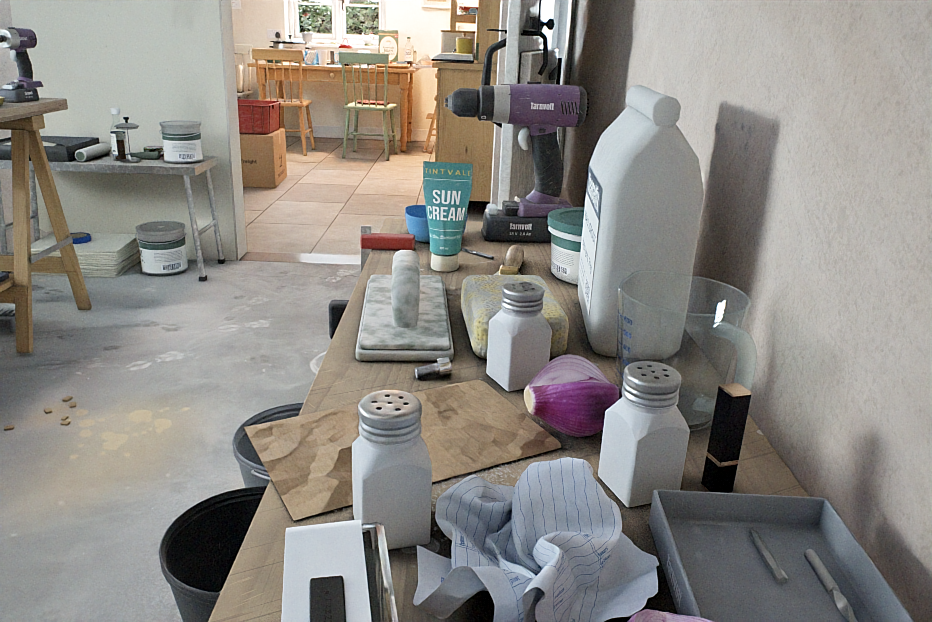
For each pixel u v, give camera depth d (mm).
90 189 3426
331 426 621
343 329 828
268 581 446
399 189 5301
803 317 629
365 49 7406
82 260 3209
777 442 670
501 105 1135
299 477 548
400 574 457
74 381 2293
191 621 1177
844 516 550
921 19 477
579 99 1141
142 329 2703
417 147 7289
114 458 1897
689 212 719
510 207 1198
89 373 2349
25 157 2375
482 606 434
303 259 3598
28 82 2410
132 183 3416
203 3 3145
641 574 453
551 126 1162
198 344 2597
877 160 524
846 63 571
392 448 455
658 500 493
